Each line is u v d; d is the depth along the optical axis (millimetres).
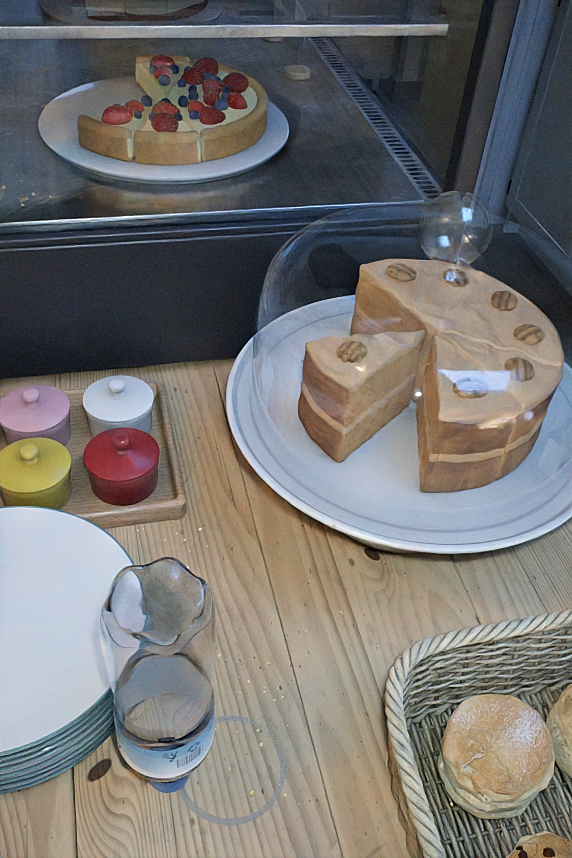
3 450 703
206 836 525
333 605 662
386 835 533
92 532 614
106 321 795
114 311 790
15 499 683
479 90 720
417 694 574
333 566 690
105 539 609
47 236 724
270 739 575
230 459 775
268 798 545
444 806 549
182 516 714
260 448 632
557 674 605
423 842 453
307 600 663
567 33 2439
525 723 533
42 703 519
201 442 789
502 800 509
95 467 695
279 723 585
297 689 605
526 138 2713
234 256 778
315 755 570
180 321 816
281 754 568
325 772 561
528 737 527
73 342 803
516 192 2814
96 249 740
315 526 721
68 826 524
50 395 756
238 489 747
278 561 690
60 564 601
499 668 587
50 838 518
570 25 2420
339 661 624
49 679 534
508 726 532
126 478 689
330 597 667
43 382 838
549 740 527
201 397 837
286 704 596
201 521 717
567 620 567
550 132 2583
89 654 547
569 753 552
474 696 552
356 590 674
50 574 595
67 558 604
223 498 738
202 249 765
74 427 784
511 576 695
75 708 511
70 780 546
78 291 766
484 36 693
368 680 614
